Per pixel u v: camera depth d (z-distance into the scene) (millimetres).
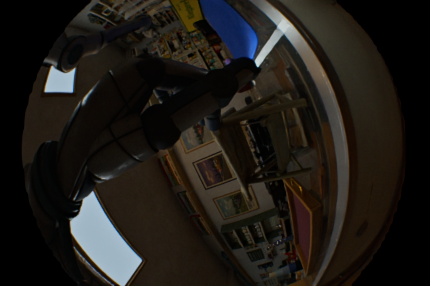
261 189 2377
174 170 2422
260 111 203
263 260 2722
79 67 884
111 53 1693
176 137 61
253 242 2331
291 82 433
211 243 2769
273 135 225
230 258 2562
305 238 340
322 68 101
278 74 1848
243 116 216
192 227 2616
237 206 2490
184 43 1786
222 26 322
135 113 52
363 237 136
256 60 1839
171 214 2212
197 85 57
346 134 108
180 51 1846
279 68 1691
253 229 2526
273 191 524
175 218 2258
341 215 135
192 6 329
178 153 2470
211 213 2599
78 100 969
